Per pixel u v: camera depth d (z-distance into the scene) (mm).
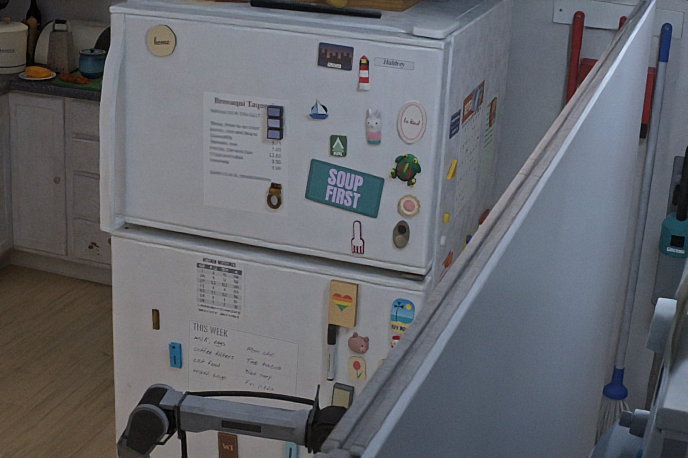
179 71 2592
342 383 2696
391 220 2536
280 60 2508
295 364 2719
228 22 2519
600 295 1740
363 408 589
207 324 2763
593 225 1439
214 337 2768
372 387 610
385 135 2483
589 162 1273
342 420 575
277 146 2570
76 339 4777
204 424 1786
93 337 4806
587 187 1294
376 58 2438
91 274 5354
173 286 2764
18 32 5127
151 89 2627
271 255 2681
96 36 5314
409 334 673
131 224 2817
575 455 1812
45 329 4845
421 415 632
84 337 4800
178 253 2732
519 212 886
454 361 698
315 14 2590
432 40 2401
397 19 2586
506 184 3286
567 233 1172
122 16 2589
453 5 2812
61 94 4966
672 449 898
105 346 4736
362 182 2527
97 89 4944
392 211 2530
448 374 686
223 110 2585
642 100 1990
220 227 2675
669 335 1038
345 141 2510
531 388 1093
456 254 2840
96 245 5163
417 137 2457
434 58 2399
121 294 2819
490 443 898
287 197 2598
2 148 5115
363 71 2448
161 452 2925
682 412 890
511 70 3185
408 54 2414
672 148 3100
